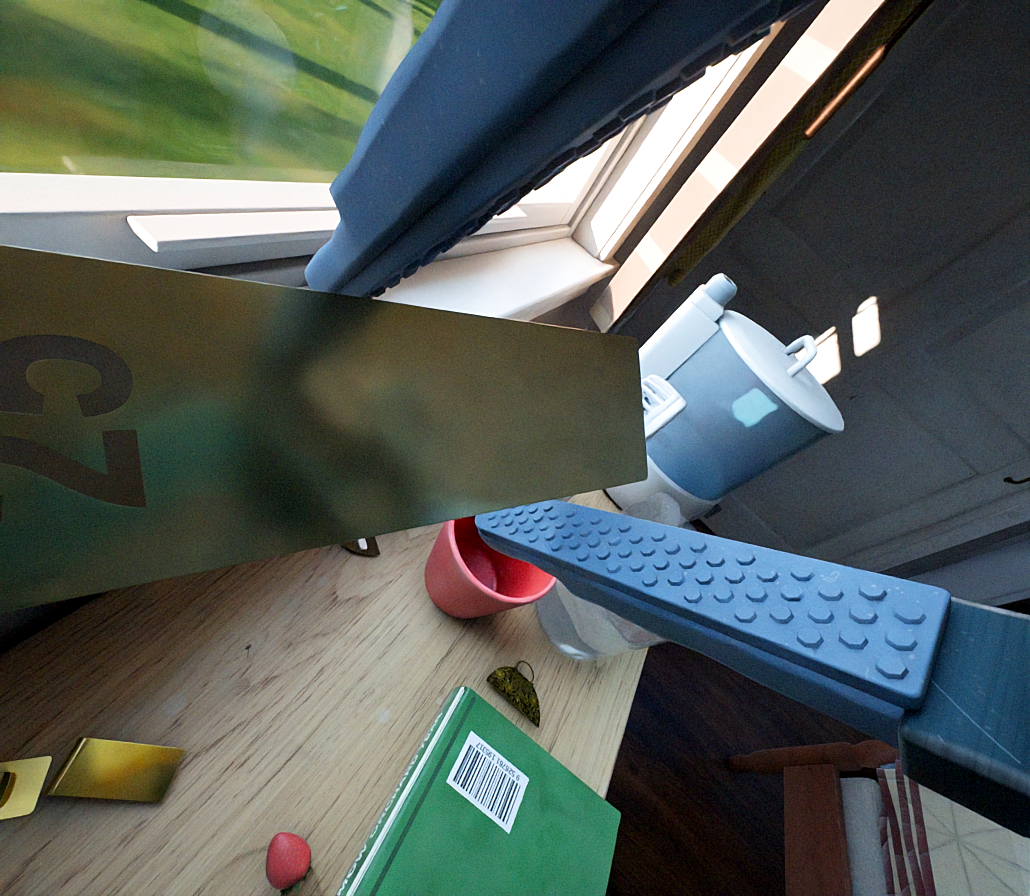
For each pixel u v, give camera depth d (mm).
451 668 353
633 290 653
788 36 629
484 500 92
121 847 217
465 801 275
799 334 1480
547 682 390
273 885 225
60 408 52
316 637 315
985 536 1490
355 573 357
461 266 444
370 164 51
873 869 908
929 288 1267
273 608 312
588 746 375
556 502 112
